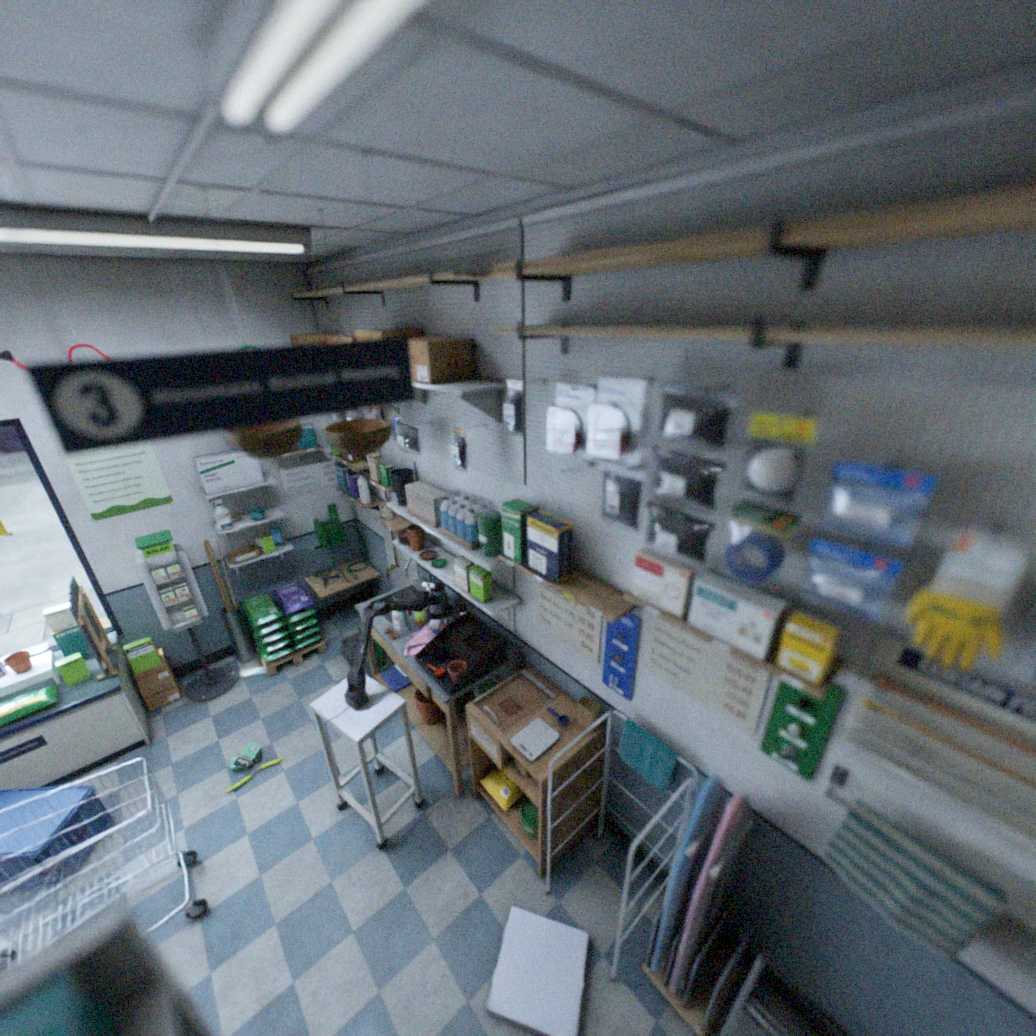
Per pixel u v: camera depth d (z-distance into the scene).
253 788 3.081
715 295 1.394
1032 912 1.254
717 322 1.412
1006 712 1.162
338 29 0.552
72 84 0.830
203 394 1.149
